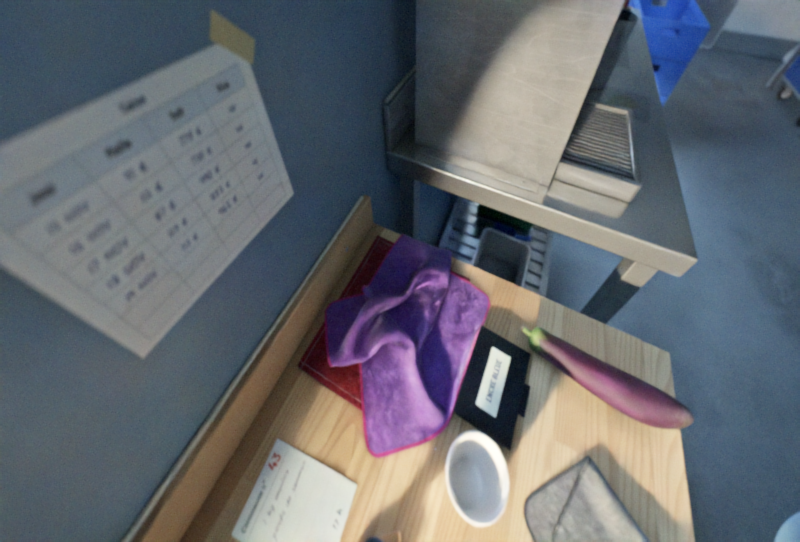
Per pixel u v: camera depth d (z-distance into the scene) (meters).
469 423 0.374
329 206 0.442
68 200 0.174
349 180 0.477
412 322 0.448
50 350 0.185
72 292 0.187
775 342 1.306
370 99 0.472
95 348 0.207
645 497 0.335
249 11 0.247
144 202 0.211
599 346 0.436
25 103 0.150
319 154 0.386
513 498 0.334
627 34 0.639
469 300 0.475
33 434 0.188
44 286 0.174
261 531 0.317
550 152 0.475
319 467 0.349
